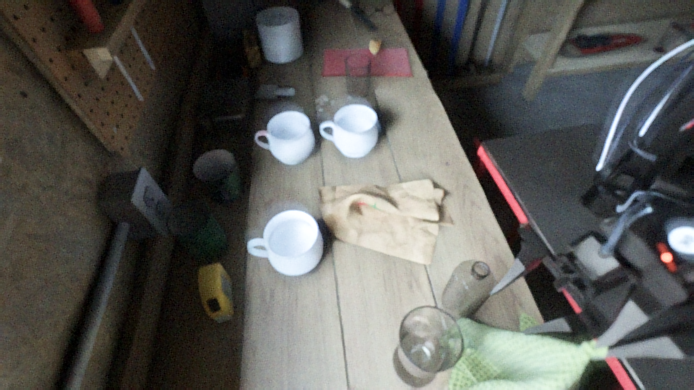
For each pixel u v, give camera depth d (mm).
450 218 668
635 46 2148
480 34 2269
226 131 859
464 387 488
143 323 529
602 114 2134
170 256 643
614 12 2261
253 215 698
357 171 757
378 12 1209
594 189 668
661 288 272
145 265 573
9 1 363
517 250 1595
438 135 814
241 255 643
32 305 371
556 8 2188
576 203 707
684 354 264
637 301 282
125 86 560
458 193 707
